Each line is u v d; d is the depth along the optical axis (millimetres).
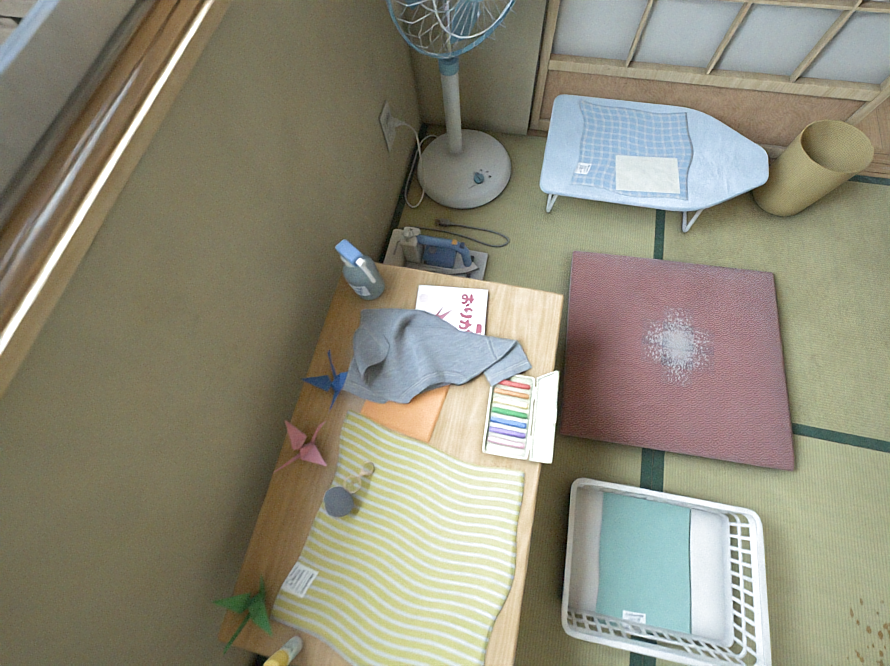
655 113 1198
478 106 1404
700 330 1121
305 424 816
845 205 1301
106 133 436
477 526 733
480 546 721
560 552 1018
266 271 738
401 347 832
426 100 1428
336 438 803
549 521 1043
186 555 664
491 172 1375
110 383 477
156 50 478
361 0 902
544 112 1415
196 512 669
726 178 1108
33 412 401
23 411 392
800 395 1111
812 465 1050
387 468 776
